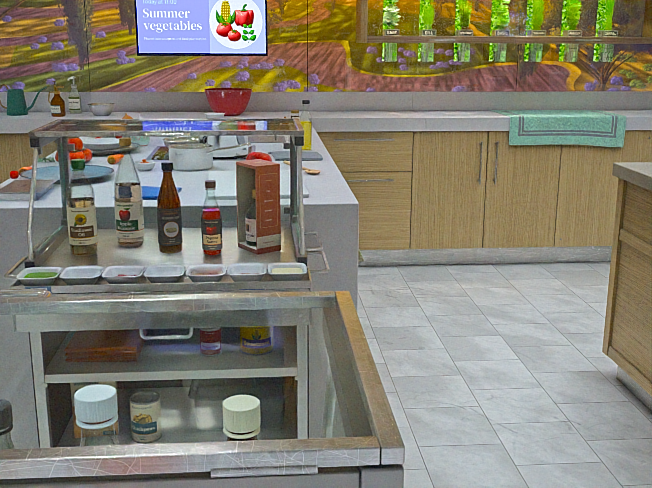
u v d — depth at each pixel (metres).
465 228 4.995
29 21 4.875
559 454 2.815
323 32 5.030
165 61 4.997
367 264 5.069
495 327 4.029
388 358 3.639
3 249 2.320
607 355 3.410
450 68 5.149
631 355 3.214
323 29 5.026
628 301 3.232
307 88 5.111
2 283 2.344
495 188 4.947
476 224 4.994
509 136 4.851
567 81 5.230
